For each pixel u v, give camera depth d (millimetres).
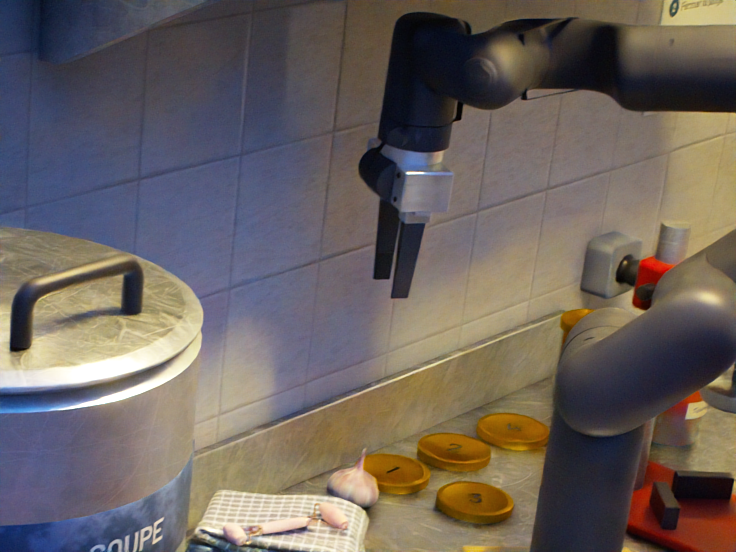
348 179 2322
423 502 2423
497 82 2071
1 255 1607
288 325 2336
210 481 2303
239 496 2254
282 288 2302
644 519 2405
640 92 2033
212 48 2069
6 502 1461
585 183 2723
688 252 3020
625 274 2784
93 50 1859
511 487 2482
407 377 2534
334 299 2386
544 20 2155
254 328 2290
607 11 2610
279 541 2139
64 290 1469
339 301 2395
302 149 2239
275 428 2361
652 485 2491
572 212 2725
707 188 2993
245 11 2087
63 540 1491
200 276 2185
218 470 2307
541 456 2570
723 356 1968
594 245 2780
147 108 2028
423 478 2455
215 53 2075
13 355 1450
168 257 2134
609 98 2691
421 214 2178
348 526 2201
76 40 1854
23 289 1445
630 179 2811
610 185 2776
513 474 2516
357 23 2232
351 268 2389
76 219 2009
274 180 2221
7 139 1900
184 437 1565
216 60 2080
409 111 2142
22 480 1457
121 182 2039
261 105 2159
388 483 2434
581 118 2656
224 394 2292
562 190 2685
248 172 2183
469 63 2078
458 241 2541
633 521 2397
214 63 2080
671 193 2915
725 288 1975
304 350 2377
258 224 2228
